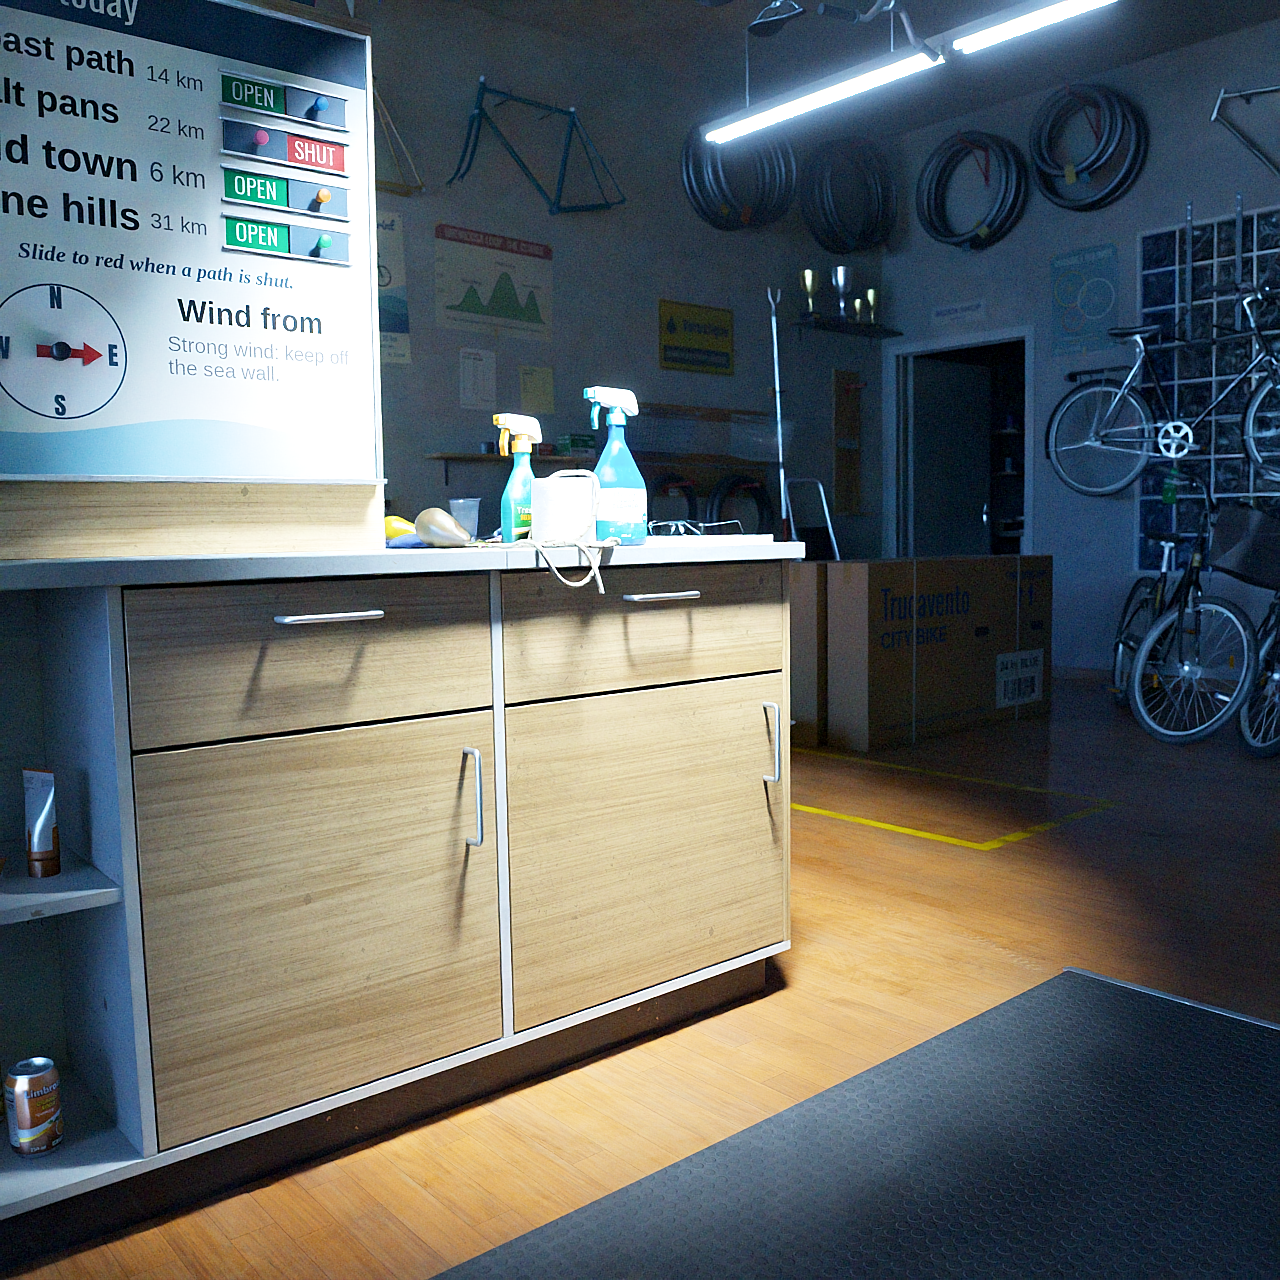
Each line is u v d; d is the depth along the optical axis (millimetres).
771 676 2197
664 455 6436
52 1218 1447
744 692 2152
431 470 5681
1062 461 6925
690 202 6612
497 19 5766
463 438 5788
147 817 1464
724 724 2123
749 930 2199
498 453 5764
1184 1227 1468
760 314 7090
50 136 1638
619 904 1985
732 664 2128
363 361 1979
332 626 1615
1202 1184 1565
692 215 6687
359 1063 1679
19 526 1657
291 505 1924
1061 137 6767
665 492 6642
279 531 1913
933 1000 2233
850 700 4809
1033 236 6956
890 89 6820
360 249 1963
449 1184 1617
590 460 6090
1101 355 6688
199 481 1774
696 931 2108
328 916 1635
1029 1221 1494
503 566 1755
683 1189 1591
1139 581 5965
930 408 8001
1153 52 6261
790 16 3697
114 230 1704
